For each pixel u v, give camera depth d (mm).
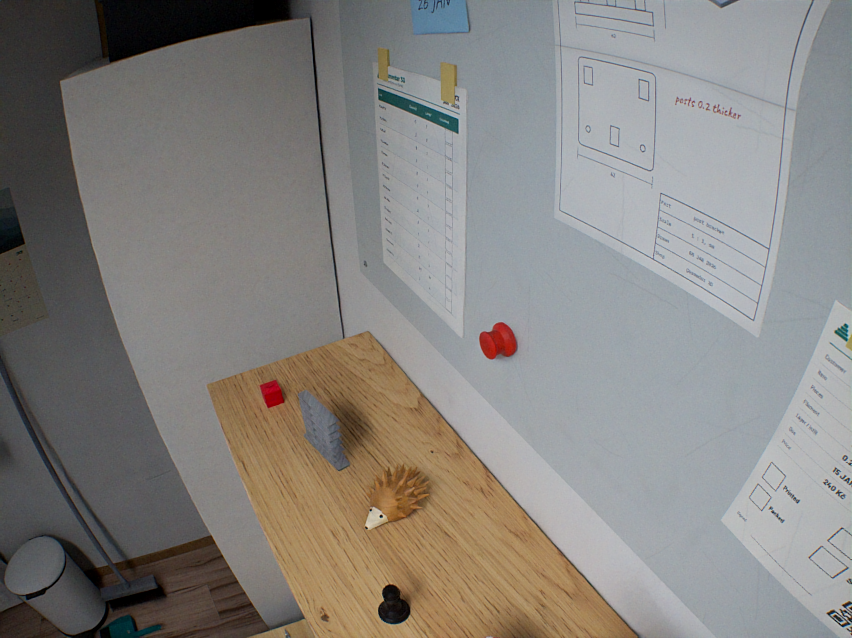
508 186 355
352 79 517
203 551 2069
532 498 479
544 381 387
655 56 208
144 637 1674
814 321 177
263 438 584
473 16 318
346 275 763
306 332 819
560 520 445
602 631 376
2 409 1379
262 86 610
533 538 468
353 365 682
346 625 401
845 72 136
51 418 1495
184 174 619
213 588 1917
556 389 376
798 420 193
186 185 627
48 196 1199
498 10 295
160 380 736
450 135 393
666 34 196
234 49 567
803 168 161
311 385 654
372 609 415
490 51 319
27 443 1479
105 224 594
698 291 238
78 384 1503
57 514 1659
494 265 401
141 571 1945
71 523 1710
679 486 284
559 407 379
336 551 466
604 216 283
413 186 471
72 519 1705
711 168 207
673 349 266
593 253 303
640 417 304
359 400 630
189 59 546
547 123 300
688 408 266
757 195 188
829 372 172
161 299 682
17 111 1039
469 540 471
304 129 666
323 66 609
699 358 250
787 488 203
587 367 338
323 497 518
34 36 977
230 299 733
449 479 532
